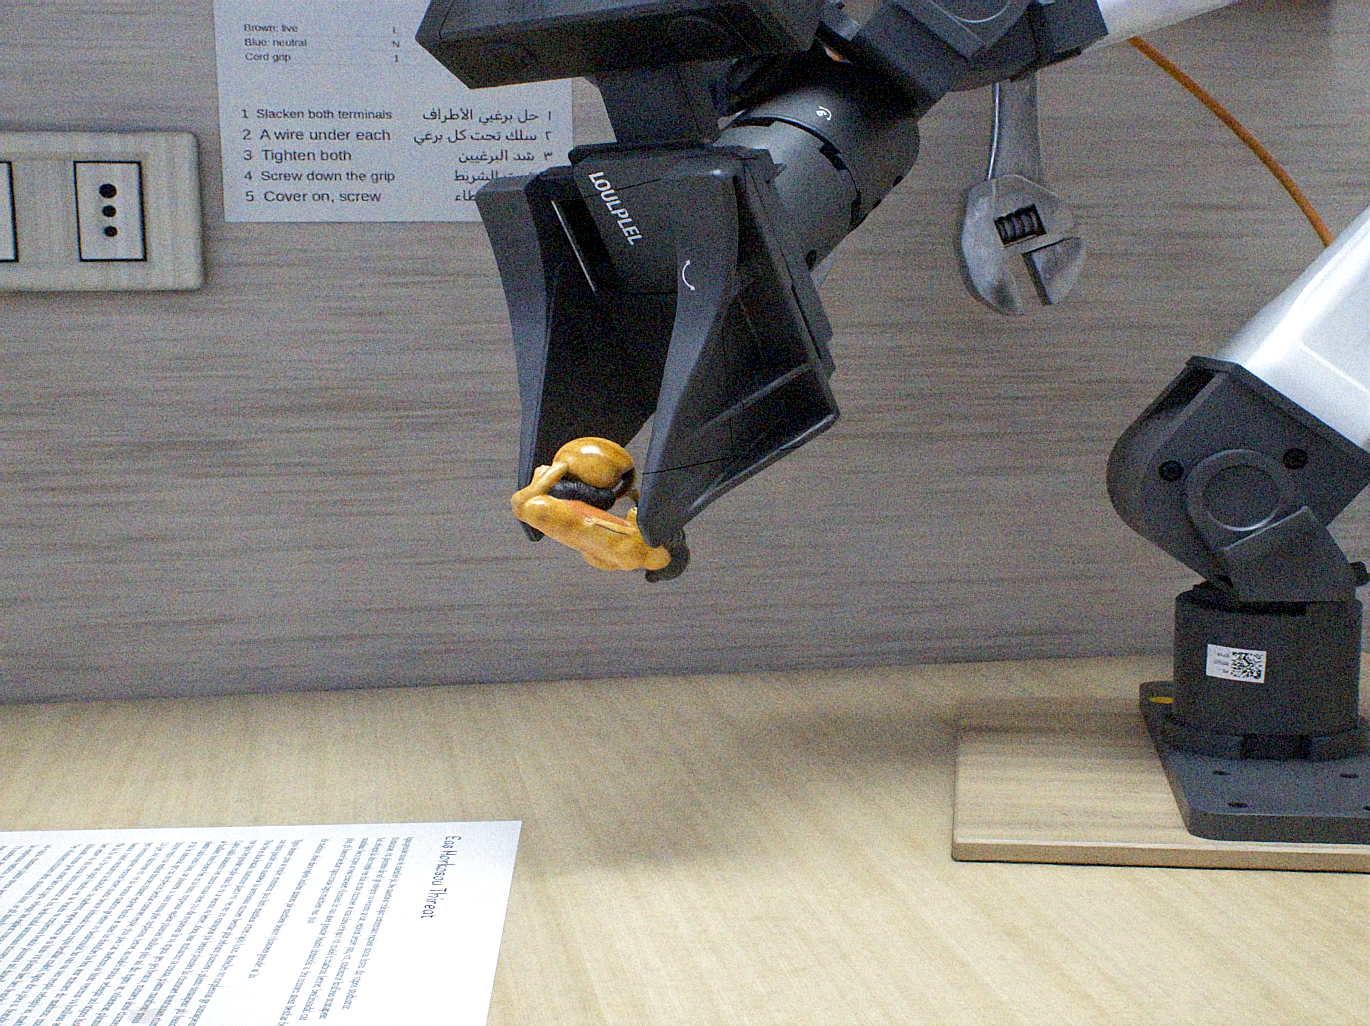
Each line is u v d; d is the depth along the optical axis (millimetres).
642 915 550
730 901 561
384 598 863
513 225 581
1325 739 652
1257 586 635
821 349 596
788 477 887
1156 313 905
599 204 578
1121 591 925
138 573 842
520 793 683
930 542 904
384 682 869
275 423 842
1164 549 642
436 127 833
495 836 629
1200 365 674
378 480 854
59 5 800
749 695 842
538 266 581
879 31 610
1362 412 634
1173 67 742
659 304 596
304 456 847
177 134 809
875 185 637
